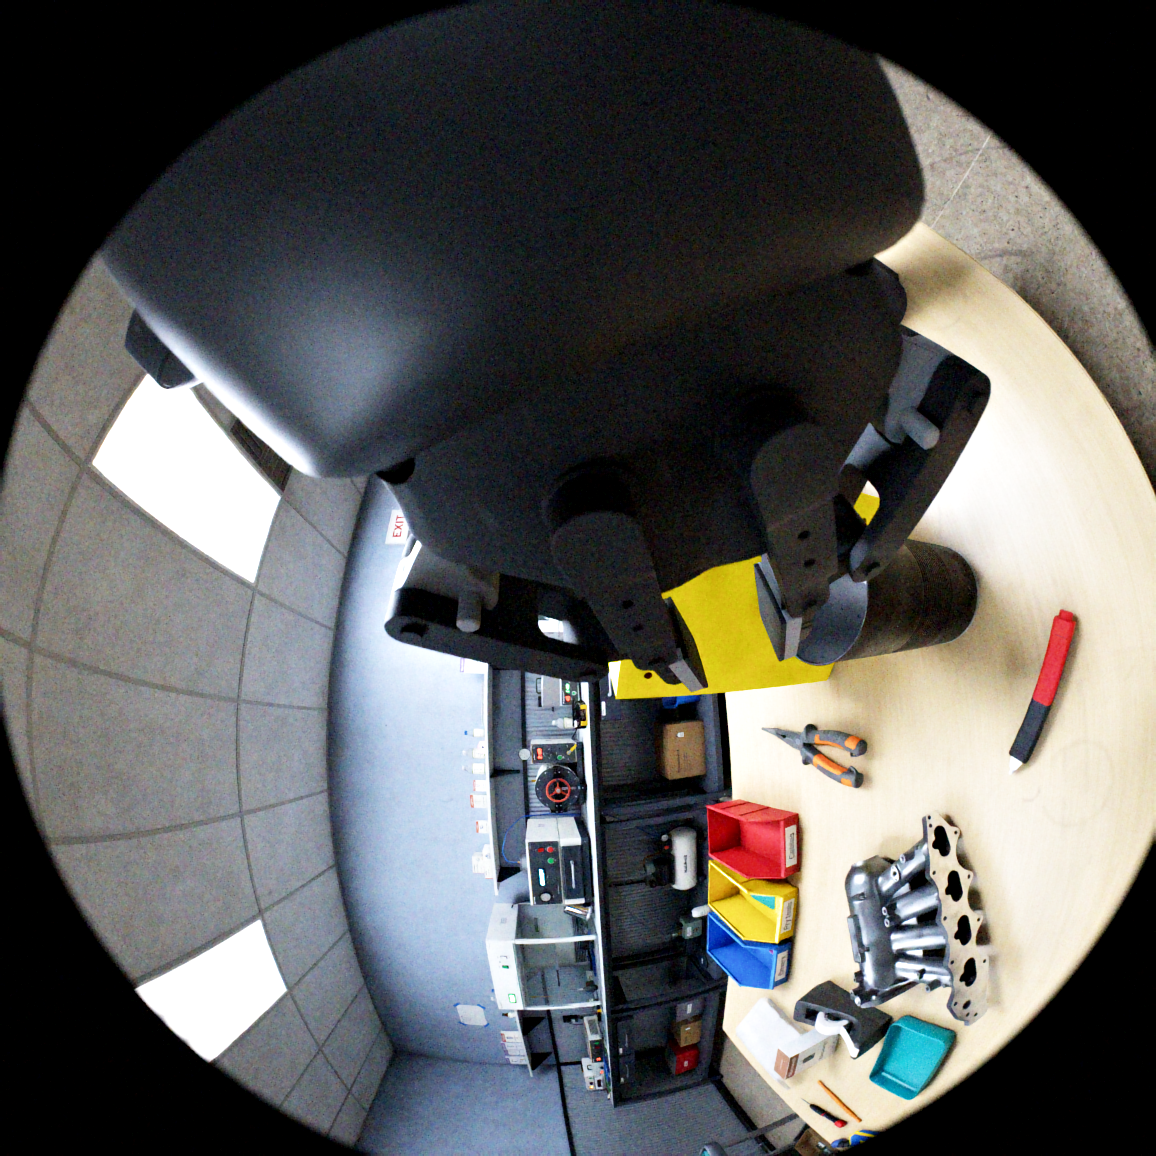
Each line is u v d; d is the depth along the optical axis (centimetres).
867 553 6.6
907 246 16.8
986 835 14.1
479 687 233.2
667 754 193.3
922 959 11.6
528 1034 133.6
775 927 38.6
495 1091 74.9
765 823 50.2
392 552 253.8
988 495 18.6
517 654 8.0
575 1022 139.7
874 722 32.6
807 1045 15.1
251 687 127.6
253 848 95.1
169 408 57.7
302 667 179.6
